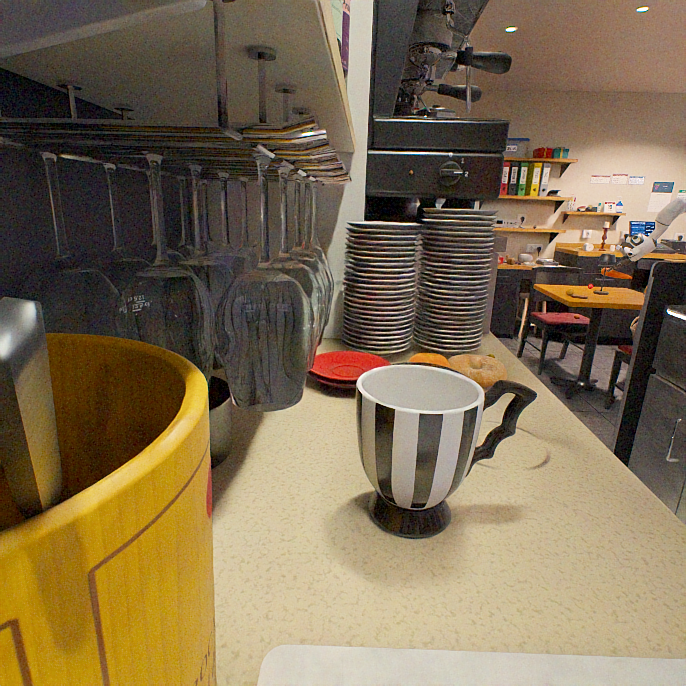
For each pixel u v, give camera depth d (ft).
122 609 0.371
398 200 3.555
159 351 0.667
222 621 0.856
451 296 2.295
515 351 14.157
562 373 12.297
